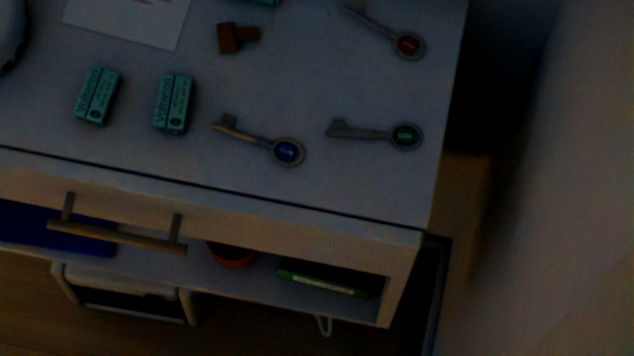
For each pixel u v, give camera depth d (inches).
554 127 47.23
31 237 68.43
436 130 51.08
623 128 33.76
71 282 79.56
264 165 50.63
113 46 51.64
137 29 51.77
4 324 86.65
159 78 51.37
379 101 51.31
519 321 46.33
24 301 87.03
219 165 50.60
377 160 50.76
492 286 57.24
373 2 52.26
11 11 50.43
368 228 50.25
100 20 51.83
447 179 75.10
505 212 57.95
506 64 58.63
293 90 51.35
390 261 52.64
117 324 86.80
